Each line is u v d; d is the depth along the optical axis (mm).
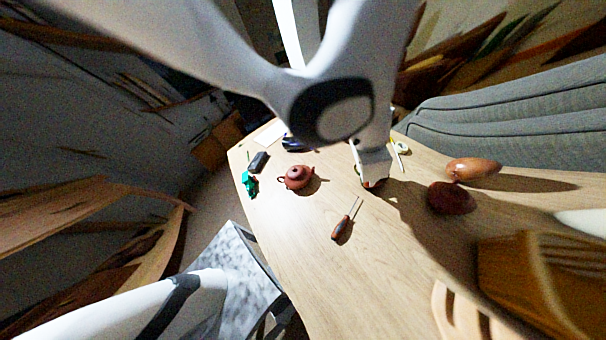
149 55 1472
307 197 441
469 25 1830
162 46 97
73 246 1242
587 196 259
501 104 343
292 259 334
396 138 492
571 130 299
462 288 206
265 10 2250
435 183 293
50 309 868
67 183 1061
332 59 97
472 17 1810
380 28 86
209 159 2099
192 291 272
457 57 1582
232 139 2082
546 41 1710
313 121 118
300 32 561
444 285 201
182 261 1275
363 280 258
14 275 1113
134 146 1721
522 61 1761
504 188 282
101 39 1295
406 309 204
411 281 224
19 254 1161
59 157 1624
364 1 80
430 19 1956
